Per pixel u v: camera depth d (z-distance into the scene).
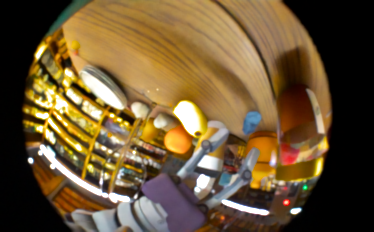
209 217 1.895
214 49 0.067
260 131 0.145
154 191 0.054
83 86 1.351
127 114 2.081
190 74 0.106
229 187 0.056
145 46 0.086
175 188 0.056
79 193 0.882
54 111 0.854
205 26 0.051
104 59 0.119
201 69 0.094
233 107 0.127
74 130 1.192
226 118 0.161
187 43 0.071
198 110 0.117
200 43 0.067
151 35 0.071
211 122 0.184
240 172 0.072
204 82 0.109
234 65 0.072
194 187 2.865
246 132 0.138
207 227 1.508
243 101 0.107
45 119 0.690
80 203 0.634
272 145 0.110
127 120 2.171
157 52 0.090
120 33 0.070
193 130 0.105
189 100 0.156
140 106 0.213
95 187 1.126
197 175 2.658
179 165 2.638
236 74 0.080
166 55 0.091
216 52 0.069
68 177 0.886
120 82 0.179
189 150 2.442
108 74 0.164
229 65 0.075
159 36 0.071
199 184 4.864
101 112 1.557
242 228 0.835
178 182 0.066
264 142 0.124
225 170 0.179
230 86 0.097
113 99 0.235
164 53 0.089
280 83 0.055
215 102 0.135
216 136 0.106
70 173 0.839
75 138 1.336
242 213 1.772
